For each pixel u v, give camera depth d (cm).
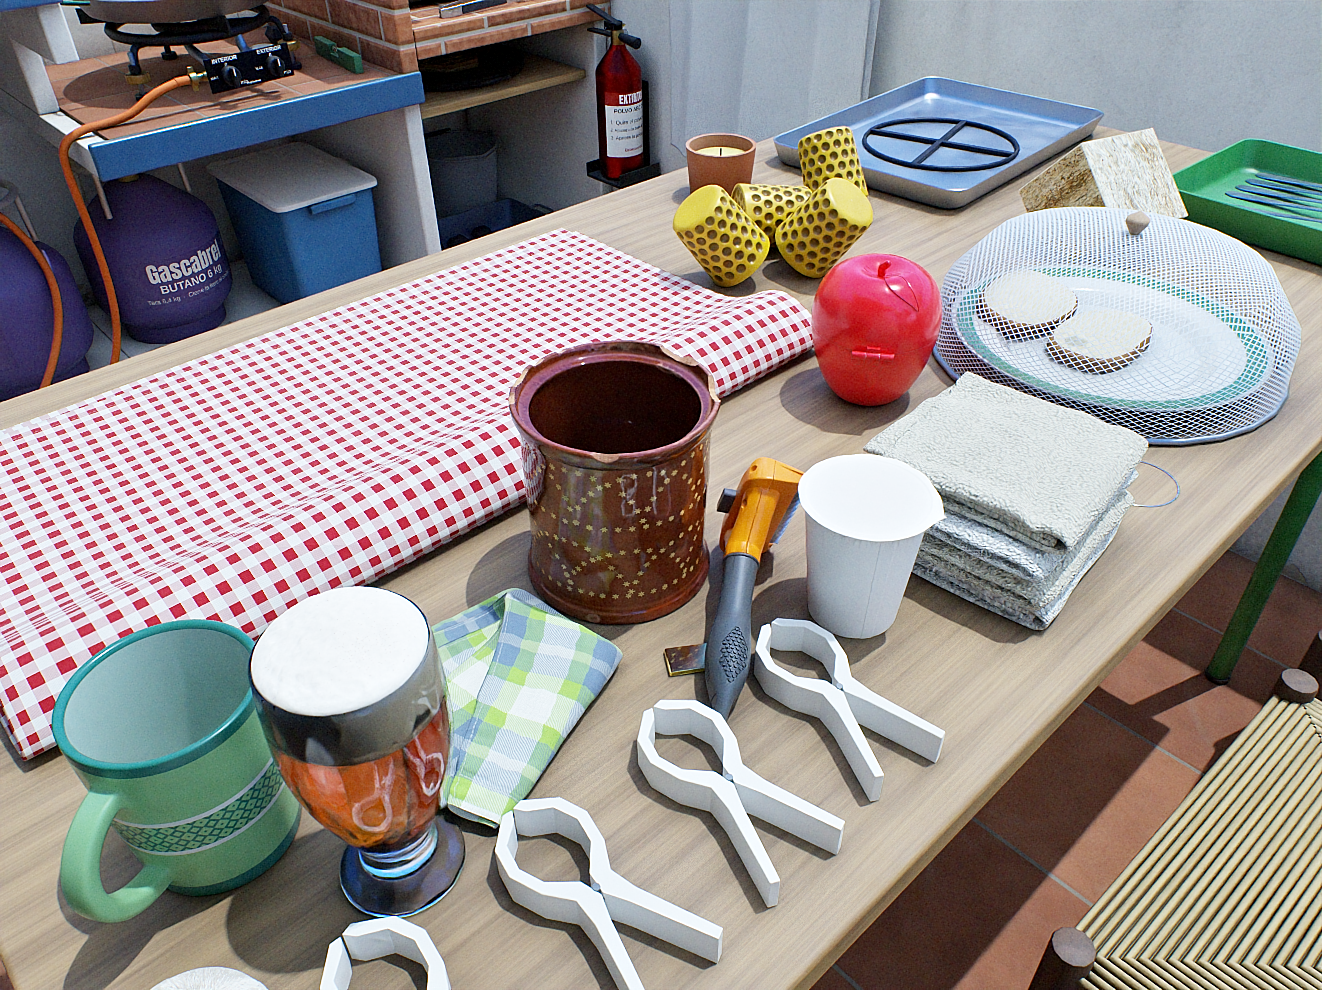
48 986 45.6
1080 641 61.9
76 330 210.5
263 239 234.3
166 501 72.8
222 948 46.9
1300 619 166.4
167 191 221.0
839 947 47.7
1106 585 65.9
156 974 46.0
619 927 47.5
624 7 234.7
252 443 78.6
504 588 66.4
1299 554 171.3
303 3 228.7
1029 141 134.4
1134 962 75.4
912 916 125.8
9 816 52.8
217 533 69.1
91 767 42.0
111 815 42.5
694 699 58.6
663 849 50.8
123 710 48.7
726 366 83.2
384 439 78.7
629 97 233.7
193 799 44.1
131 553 68.2
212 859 47.0
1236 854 82.5
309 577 63.2
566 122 262.7
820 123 135.1
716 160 115.1
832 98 191.7
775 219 104.2
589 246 107.1
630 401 66.3
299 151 246.3
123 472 75.8
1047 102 140.8
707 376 61.3
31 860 50.7
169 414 82.1
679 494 59.0
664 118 240.6
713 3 203.9
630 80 231.5
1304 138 144.7
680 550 62.1
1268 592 143.6
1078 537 59.1
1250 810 85.9
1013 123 140.5
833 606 61.0
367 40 214.6
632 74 231.2
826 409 83.2
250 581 61.7
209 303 229.7
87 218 188.4
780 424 81.5
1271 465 76.2
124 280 217.9
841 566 58.4
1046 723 57.1
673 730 56.3
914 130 138.7
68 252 239.6
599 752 55.6
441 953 46.6
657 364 63.9
